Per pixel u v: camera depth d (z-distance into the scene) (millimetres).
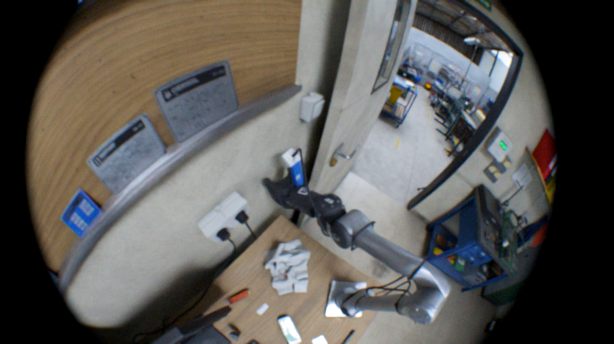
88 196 91
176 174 243
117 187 129
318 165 632
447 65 4014
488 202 579
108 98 86
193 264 433
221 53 180
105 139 101
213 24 140
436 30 4841
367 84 475
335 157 654
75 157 64
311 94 448
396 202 1620
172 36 112
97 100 74
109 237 140
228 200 406
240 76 231
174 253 324
